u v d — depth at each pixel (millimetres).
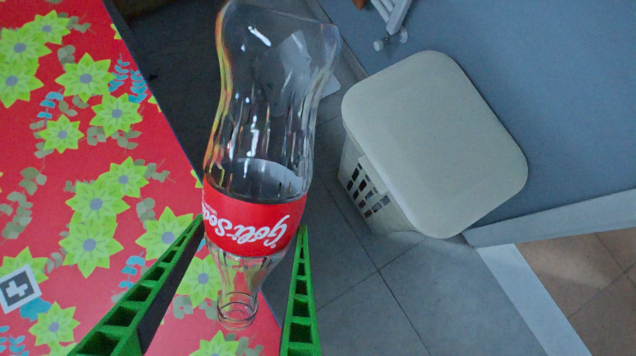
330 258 1301
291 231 174
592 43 640
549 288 1366
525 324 1321
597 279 1397
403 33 1082
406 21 1055
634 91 620
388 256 1327
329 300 1264
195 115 1379
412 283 1312
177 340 433
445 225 770
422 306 1295
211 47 1460
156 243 458
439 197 778
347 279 1289
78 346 114
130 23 1446
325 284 1276
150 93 507
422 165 793
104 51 515
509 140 840
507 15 759
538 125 831
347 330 1246
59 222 451
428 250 1350
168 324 436
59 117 484
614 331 1352
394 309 1282
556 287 1370
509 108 881
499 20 781
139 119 496
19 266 434
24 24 512
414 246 1349
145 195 471
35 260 437
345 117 820
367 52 1341
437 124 823
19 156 466
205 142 1357
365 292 1285
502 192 805
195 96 1399
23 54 501
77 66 505
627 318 1371
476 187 795
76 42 514
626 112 648
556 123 786
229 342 439
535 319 1330
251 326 446
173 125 1360
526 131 870
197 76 1421
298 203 167
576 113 734
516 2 726
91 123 487
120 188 470
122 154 481
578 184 816
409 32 1069
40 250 441
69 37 515
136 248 454
